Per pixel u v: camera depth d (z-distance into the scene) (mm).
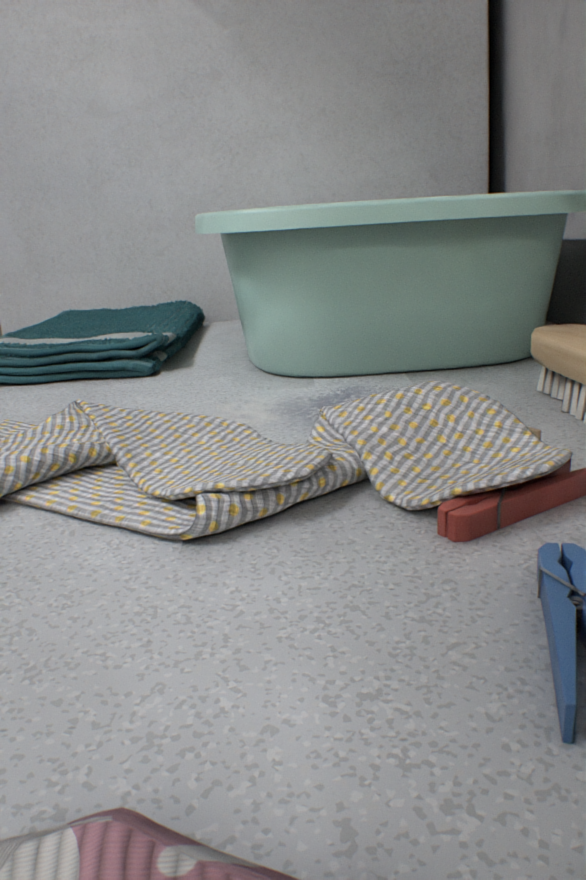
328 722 153
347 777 137
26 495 285
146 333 569
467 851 119
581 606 175
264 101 729
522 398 394
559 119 602
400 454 288
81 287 783
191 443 325
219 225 426
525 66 672
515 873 114
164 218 763
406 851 120
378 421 303
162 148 741
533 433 308
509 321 462
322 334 455
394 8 704
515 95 708
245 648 182
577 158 572
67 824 120
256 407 412
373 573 215
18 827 129
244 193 756
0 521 272
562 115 595
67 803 134
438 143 744
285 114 733
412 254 433
